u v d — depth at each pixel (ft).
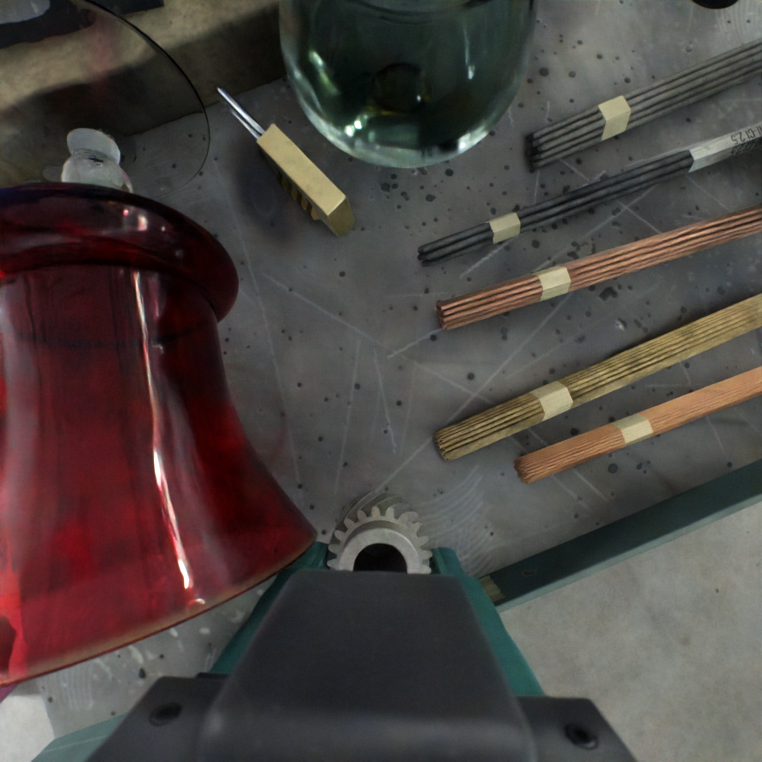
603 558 0.527
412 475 0.627
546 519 0.621
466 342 0.646
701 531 3.179
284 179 0.621
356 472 0.627
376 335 0.646
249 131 0.638
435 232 0.662
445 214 0.665
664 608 3.124
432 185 0.670
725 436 0.634
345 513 0.555
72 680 0.596
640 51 0.695
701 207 0.669
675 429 0.635
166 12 0.562
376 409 0.636
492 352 0.645
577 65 0.692
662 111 0.646
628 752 0.170
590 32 0.698
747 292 0.656
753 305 0.606
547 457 0.589
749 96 0.688
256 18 0.571
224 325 0.647
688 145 0.679
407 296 0.652
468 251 0.636
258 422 0.633
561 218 0.644
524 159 0.675
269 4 0.564
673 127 0.682
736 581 3.144
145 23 0.560
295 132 0.678
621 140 0.679
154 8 0.562
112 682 0.597
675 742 3.032
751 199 0.670
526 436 0.633
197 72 0.612
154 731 0.173
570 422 0.635
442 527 0.620
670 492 0.626
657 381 0.641
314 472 0.627
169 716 0.181
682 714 3.051
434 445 0.631
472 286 0.654
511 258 0.659
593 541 0.583
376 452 0.630
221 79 0.639
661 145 0.679
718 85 0.651
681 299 0.654
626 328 0.649
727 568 3.153
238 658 0.276
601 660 3.088
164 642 0.602
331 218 0.573
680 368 0.643
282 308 0.650
